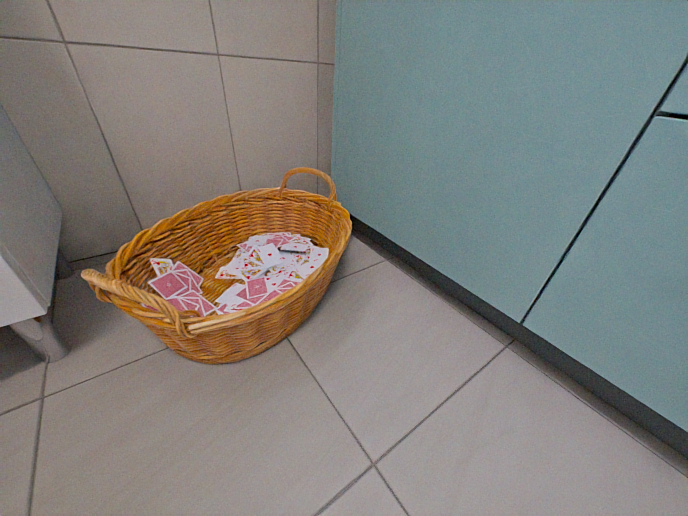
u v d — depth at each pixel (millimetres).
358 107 593
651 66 265
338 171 722
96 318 511
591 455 380
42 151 523
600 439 398
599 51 289
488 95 385
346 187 715
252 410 397
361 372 459
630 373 351
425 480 344
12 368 423
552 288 394
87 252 645
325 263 455
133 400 398
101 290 367
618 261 328
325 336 514
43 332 409
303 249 639
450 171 466
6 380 408
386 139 558
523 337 520
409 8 437
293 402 411
